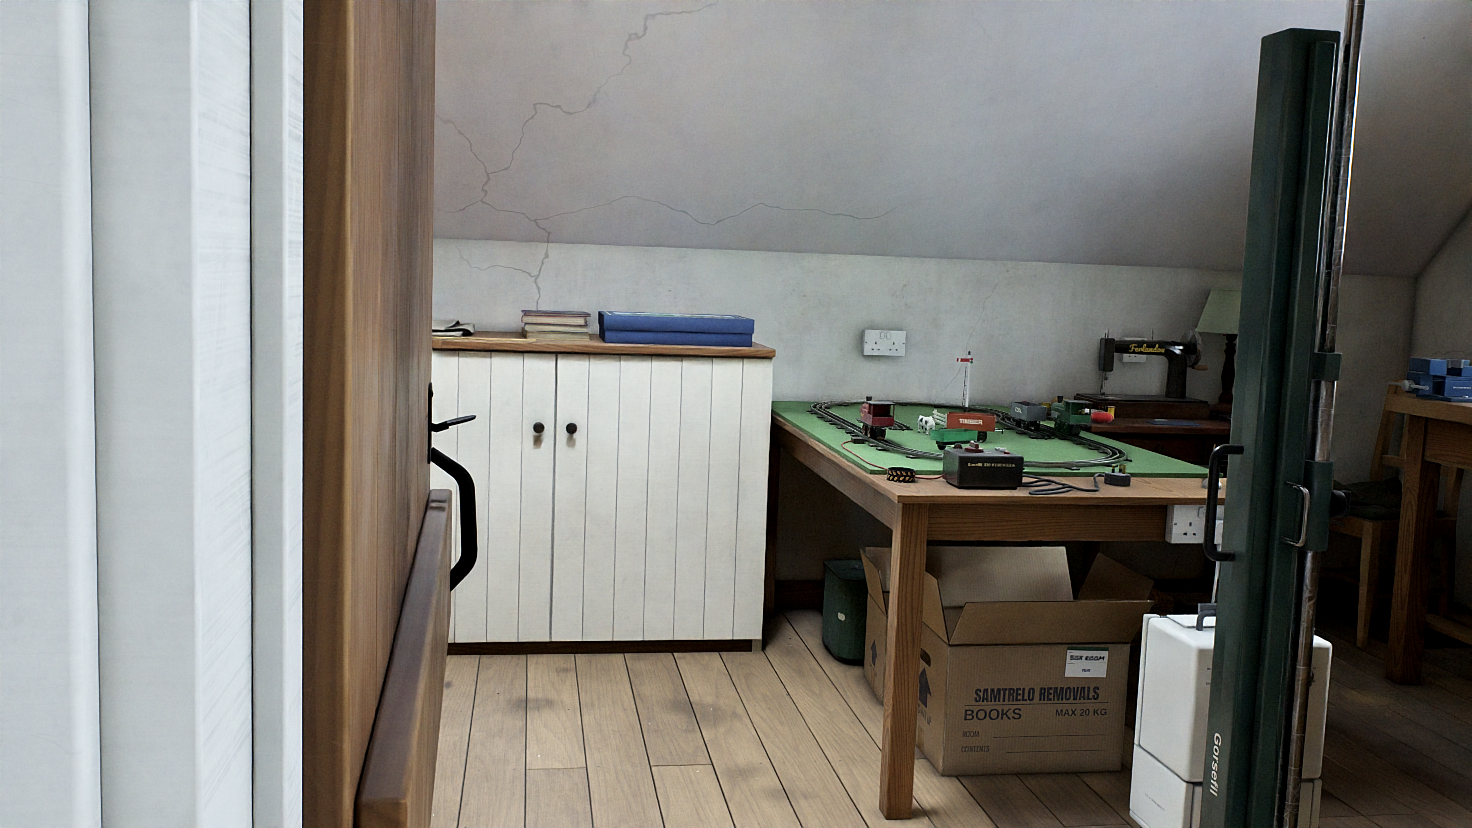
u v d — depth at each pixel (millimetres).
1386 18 3825
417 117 926
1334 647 4278
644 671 3752
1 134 331
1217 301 4454
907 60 3794
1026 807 2887
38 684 347
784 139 3989
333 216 485
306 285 486
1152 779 2659
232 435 400
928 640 3157
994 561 3420
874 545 4545
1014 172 4181
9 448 339
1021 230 4394
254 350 423
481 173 3990
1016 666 3043
